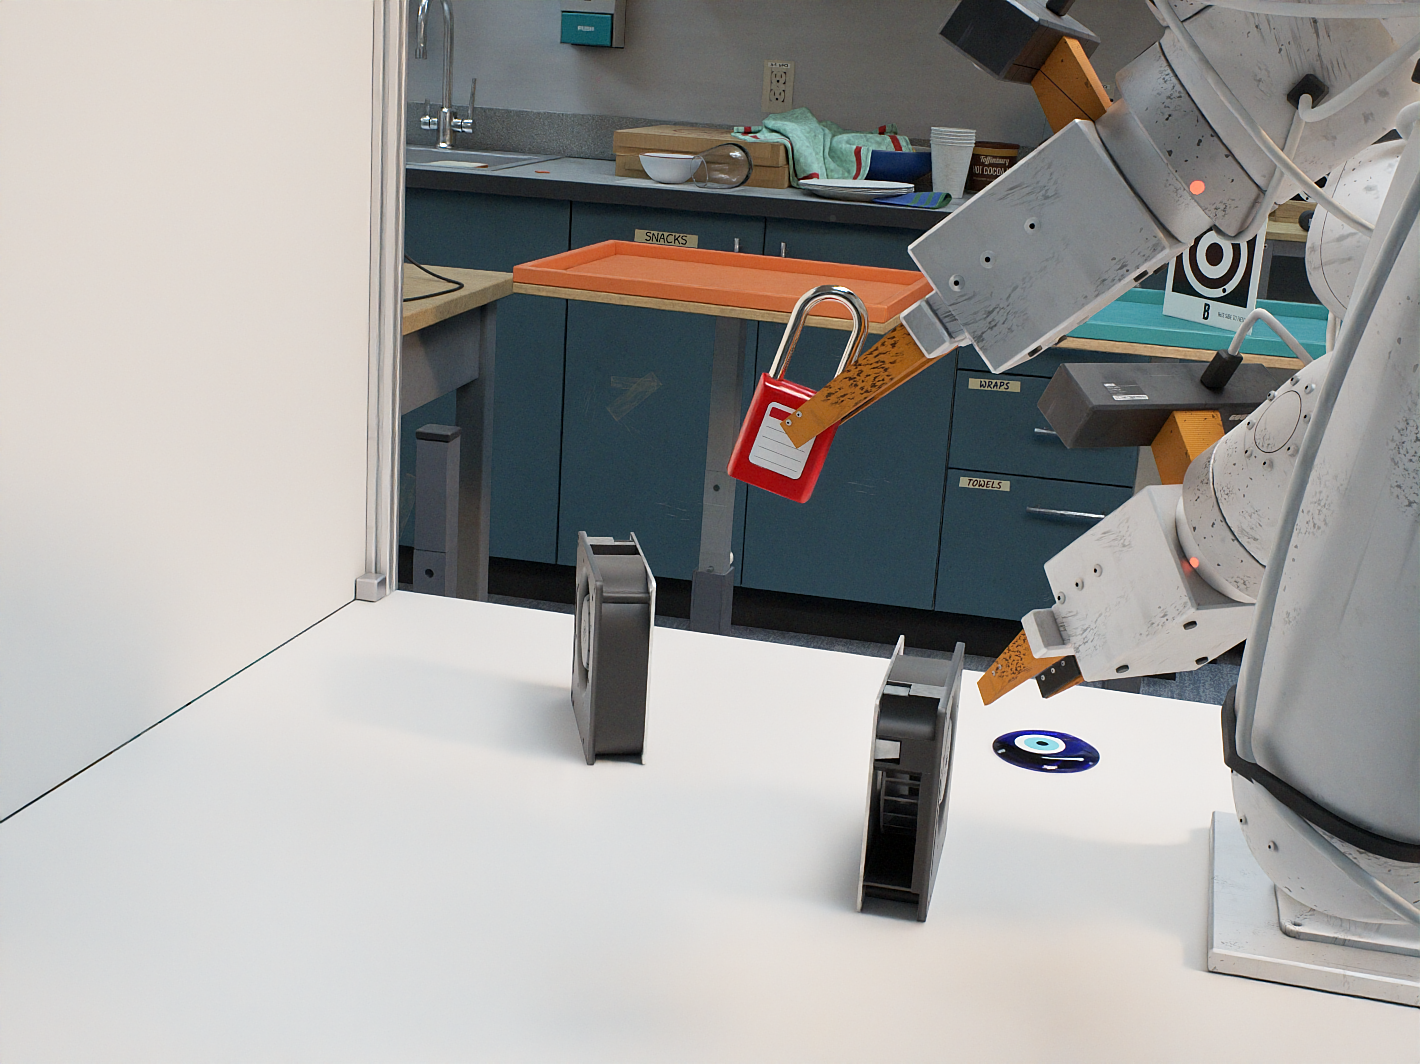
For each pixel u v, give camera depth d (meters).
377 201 1.430
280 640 1.375
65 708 1.111
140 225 1.126
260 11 1.234
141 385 1.149
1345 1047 0.909
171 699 1.231
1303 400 0.755
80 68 1.047
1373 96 0.668
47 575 1.077
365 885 1.013
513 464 3.987
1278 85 0.672
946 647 3.936
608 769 1.188
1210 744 1.296
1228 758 0.524
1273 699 0.516
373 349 1.459
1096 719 1.330
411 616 1.460
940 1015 0.916
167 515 1.198
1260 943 0.981
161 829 1.065
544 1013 0.895
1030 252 0.717
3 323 1.008
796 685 1.361
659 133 3.940
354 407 1.449
